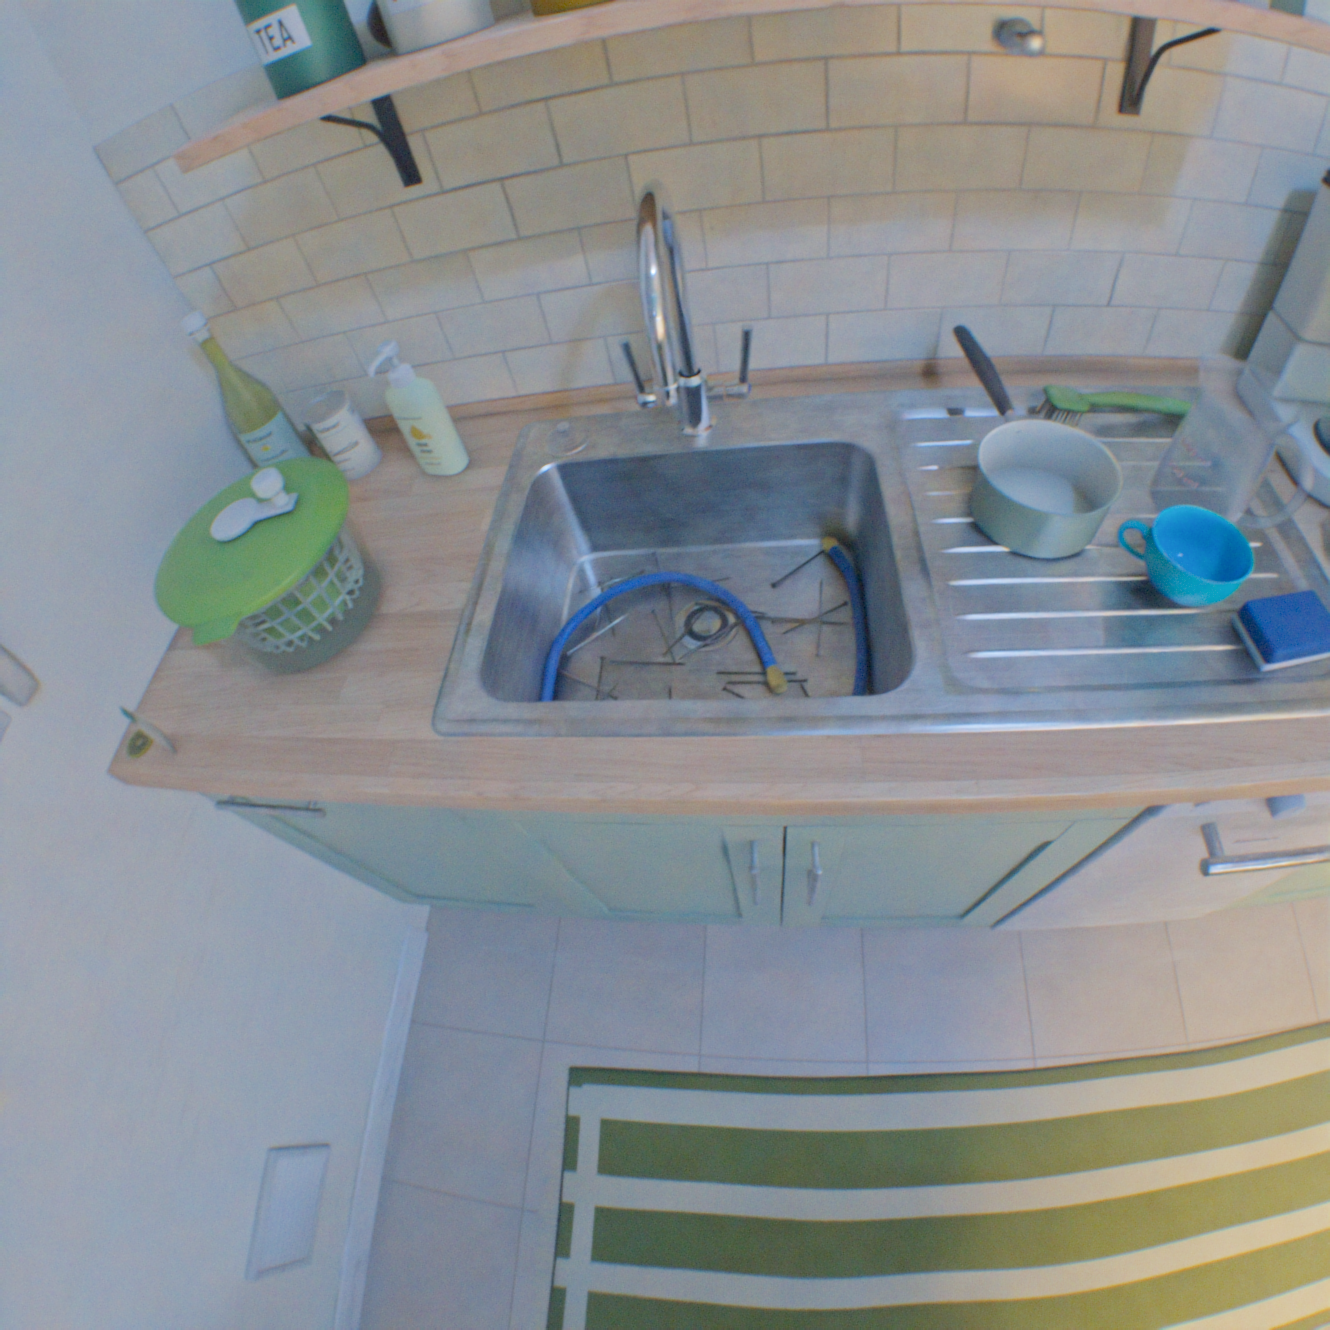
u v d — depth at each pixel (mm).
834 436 787
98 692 694
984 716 545
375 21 471
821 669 800
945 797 516
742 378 774
